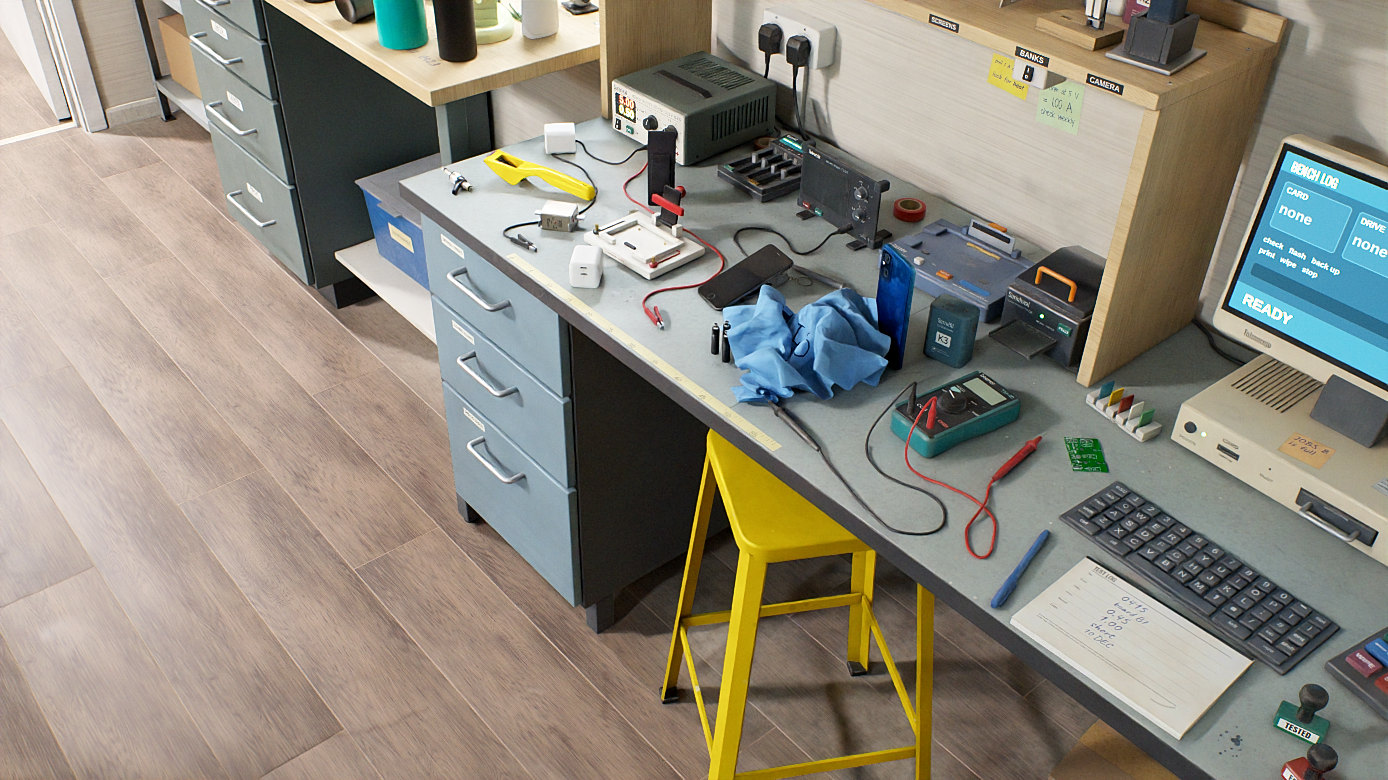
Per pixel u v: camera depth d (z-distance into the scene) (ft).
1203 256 5.581
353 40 7.446
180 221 11.577
